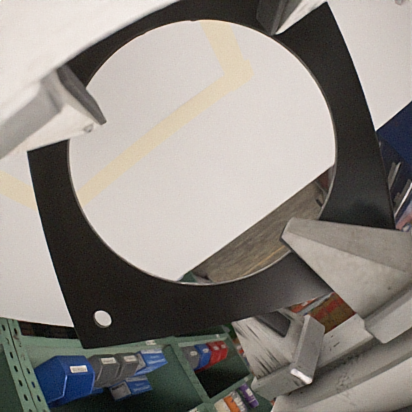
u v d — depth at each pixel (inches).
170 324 4.07
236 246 132.81
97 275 4.04
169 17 3.89
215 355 77.58
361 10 17.28
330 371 4.01
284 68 18.77
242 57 16.49
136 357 45.45
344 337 4.08
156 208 23.57
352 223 4.02
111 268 4.04
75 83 2.50
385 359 3.09
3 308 22.64
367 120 3.96
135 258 27.77
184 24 13.19
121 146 17.20
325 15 3.89
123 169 18.65
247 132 22.10
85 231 4.01
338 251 3.18
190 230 28.98
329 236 3.41
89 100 2.84
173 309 4.06
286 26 3.28
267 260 175.51
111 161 17.66
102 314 33.96
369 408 3.38
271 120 22.41
